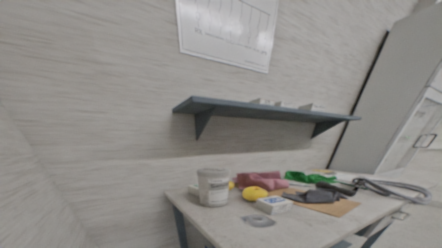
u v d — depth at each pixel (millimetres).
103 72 458
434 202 2146
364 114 1053
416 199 569
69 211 568
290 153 1045
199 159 749
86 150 531
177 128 632
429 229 1608
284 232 381
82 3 383
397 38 855
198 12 485
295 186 770
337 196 552
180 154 692
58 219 475
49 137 473
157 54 492
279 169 1077
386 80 931
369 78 986
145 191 703
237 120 739
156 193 734
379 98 975
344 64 873
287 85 770
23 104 419
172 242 948
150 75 510
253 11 550
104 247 749
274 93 758
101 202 639
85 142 519
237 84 655
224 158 814
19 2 345
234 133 767
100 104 489
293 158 1088
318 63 789
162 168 686
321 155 1237
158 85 533
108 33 425
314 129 1027
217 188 491
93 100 477
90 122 500
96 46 427
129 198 685
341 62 856
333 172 1029
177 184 762
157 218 808
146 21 446
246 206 540
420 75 829
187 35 501
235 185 795
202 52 541
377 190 649
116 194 651
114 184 627
